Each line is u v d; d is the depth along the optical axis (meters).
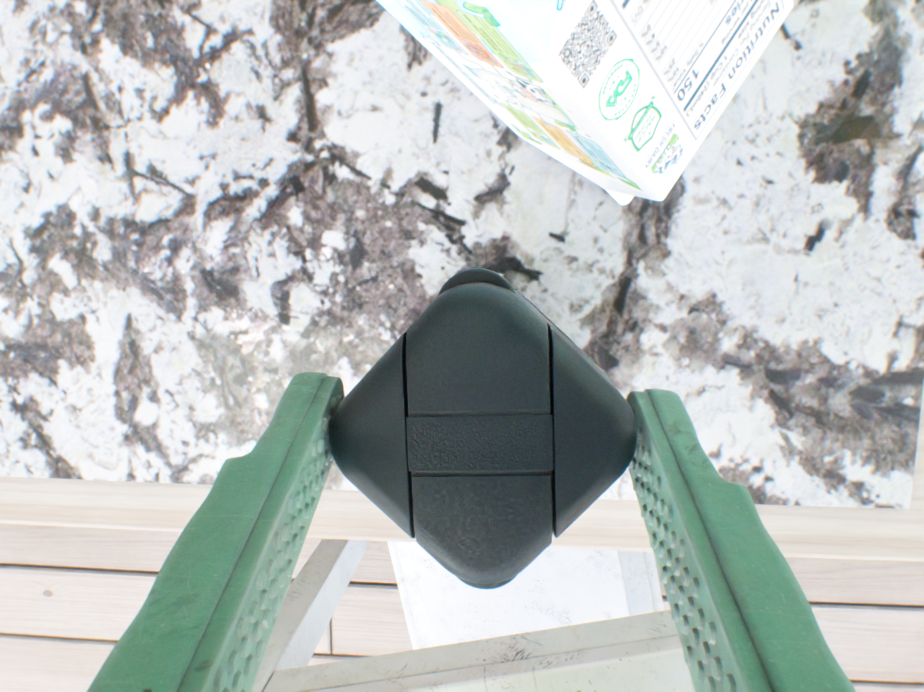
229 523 0.102
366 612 1.179
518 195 0.221
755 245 0.218
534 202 0.221
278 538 0.104
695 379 0.225
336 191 0.226
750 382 0.224
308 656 0.514
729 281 0.220
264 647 0.099
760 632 0.087
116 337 0.239
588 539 0.239
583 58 0.129
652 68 0.144
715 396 0.225
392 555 0.939
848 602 1.113
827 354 0.221
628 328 0.225
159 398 0.241
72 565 1.211
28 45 0.227
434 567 0.816
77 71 0.227
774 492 0.228
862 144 0.211
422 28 0.156
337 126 0.223
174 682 0.078
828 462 0.225
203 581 0.092
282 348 0.235
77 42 0.226
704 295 0.221
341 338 0.233
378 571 1.166
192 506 0.249
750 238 0.218
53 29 0.226
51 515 0.254
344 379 0.234
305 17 0.219
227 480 0.113
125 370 0.240
